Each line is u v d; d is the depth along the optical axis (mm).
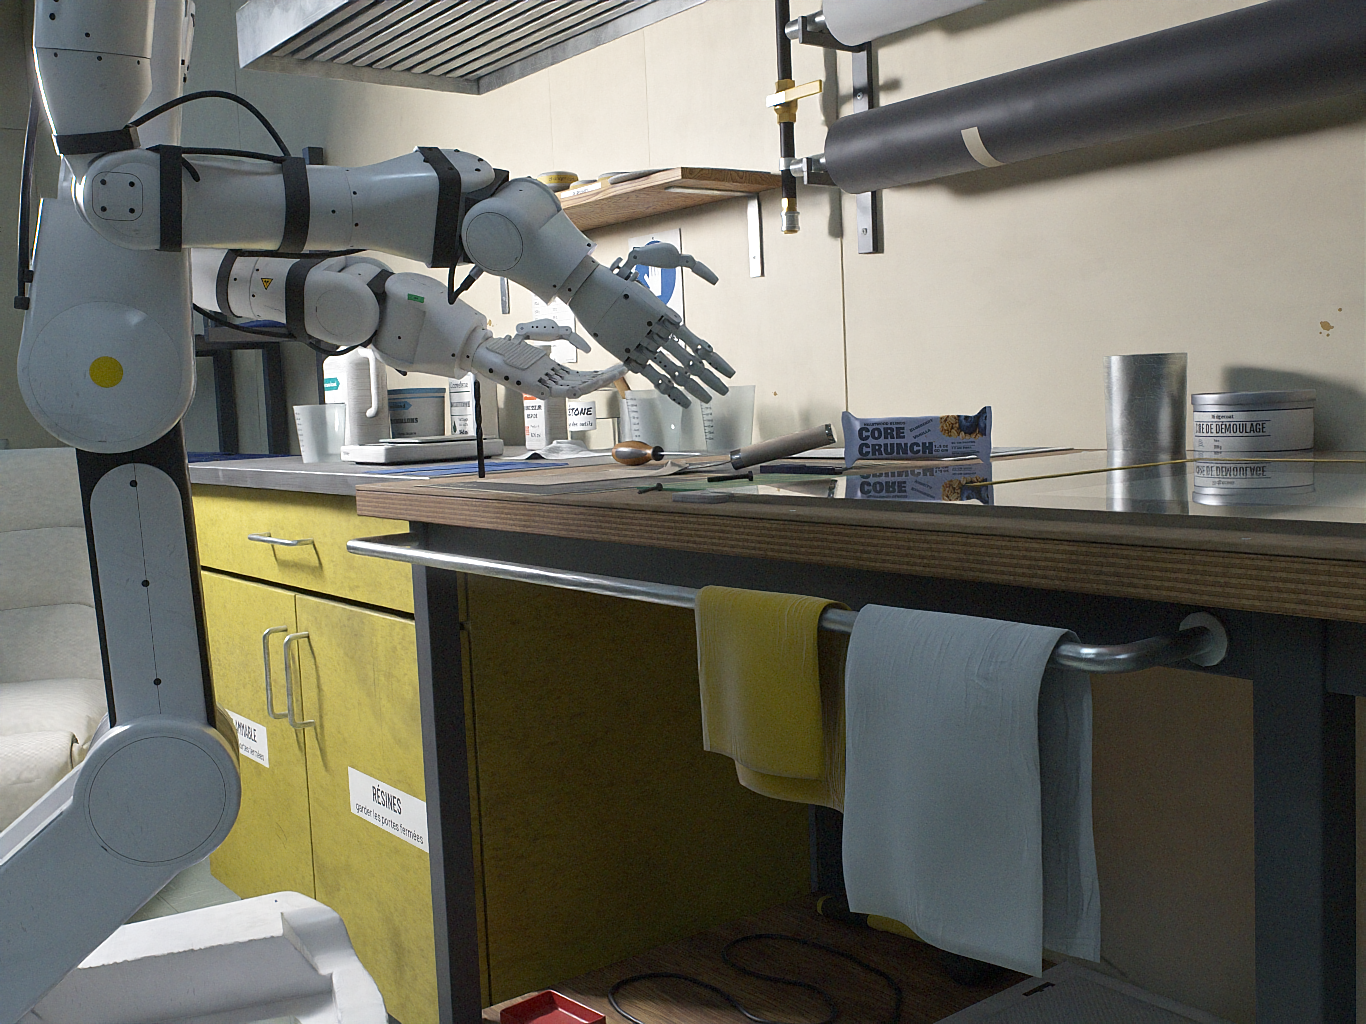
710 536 1040
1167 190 1547
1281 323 1453
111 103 1138
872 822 850
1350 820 741
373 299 1496
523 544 1376
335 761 2046
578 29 2402
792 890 2070
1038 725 785
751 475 1285
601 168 2438
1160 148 1549
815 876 2099
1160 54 1377
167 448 1341
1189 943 1608
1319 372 1424
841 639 911
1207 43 1335
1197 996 1606
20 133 5761
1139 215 1578
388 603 1847
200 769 1327
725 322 2197
